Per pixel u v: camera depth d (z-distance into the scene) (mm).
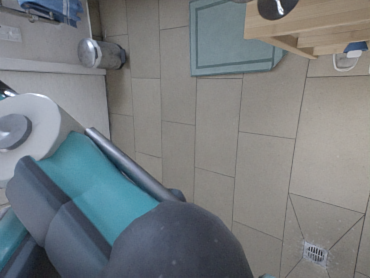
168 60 1539
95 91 1897
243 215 1456
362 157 1052
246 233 1472
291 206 1271
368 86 992
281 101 1184
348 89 1028
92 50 1560
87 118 1876
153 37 1572
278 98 1189
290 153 1213
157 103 1678
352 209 1117
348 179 1098
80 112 1820
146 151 1858
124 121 1937
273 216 1343
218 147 1455
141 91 1746
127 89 1832
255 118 1278
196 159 1578
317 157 1147
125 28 1703
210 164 1518
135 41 1674
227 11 1245
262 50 1182
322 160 1138
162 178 1816
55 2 1426
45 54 1568
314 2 385
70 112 1757
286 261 1360
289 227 1304
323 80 1069
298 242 1295
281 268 1388
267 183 1319
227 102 1355
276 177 1282
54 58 1614
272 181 1300
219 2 1260
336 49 888
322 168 1146
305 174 1195
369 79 987
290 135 1194
